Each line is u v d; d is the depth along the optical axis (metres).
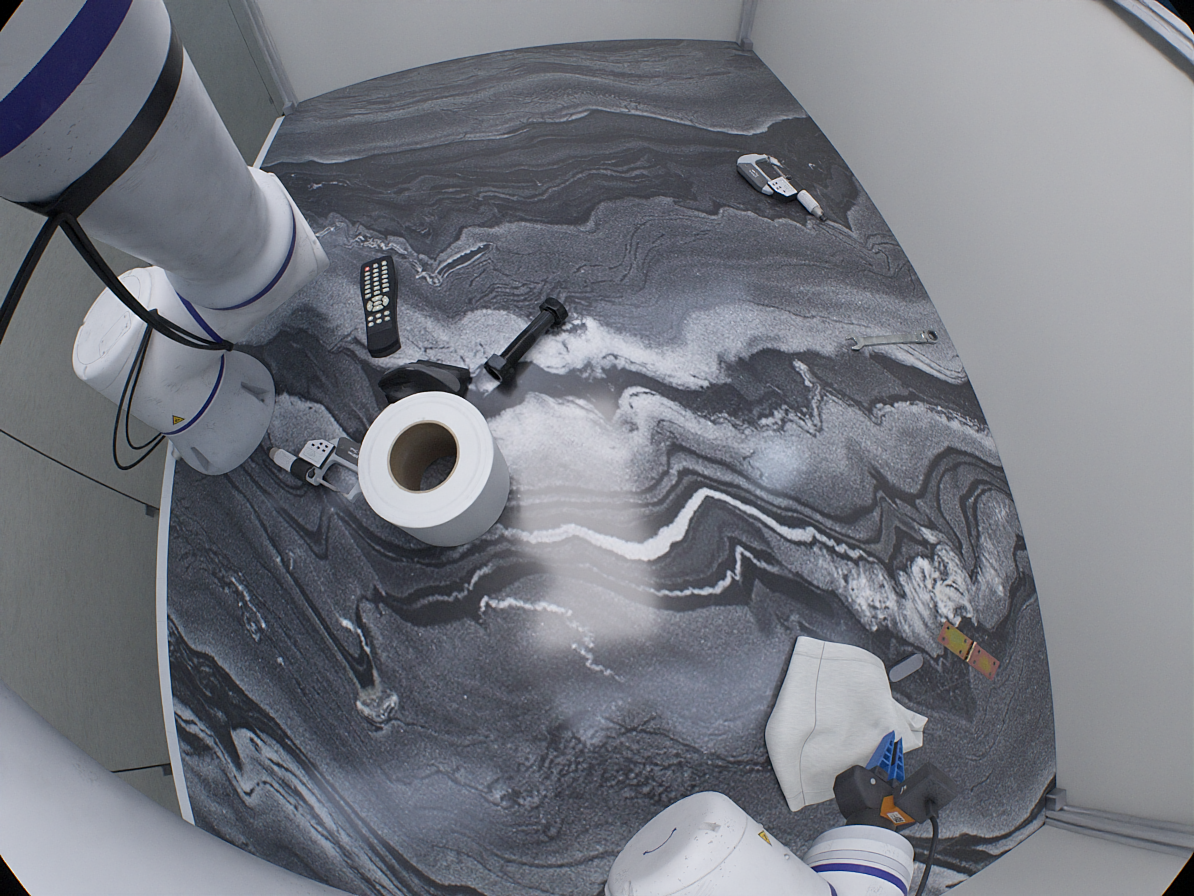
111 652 0.814
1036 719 0.462
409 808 0.458
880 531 0.581
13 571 0.545
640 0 0.944
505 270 0.732
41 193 0.095
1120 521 0.377
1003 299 0.552
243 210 0.302
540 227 0.766
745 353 0.676
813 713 0.479
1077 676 0.426
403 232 0.772
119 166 0.126
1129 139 0.246
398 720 0.500
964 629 0.526
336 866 0.417
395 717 0.501
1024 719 0.465
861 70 0.691
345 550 0.576
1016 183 0.458
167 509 0.592
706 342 0.682
